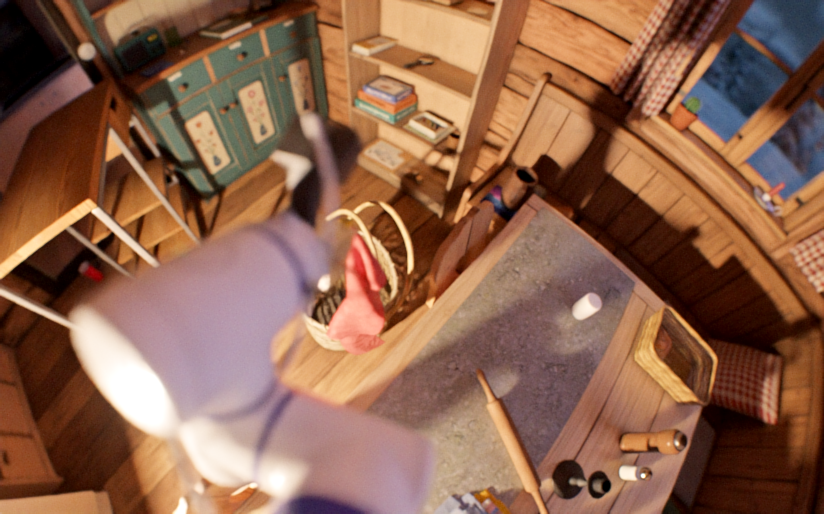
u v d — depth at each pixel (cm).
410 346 68.4
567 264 75.5
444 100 132.4
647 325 66.4
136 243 81.1
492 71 91.5
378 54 115.3
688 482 76.2
